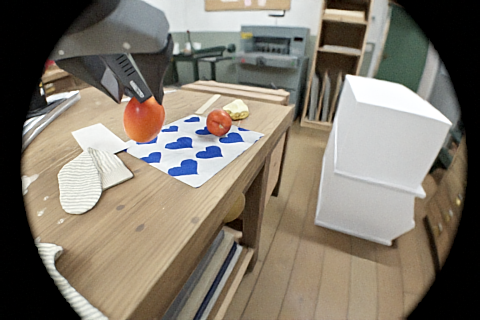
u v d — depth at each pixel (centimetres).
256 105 59.8
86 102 60.8
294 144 228.8
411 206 99.9
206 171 30.2
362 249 115.0
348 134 95.6
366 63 261.1
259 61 217.9
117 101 24.2
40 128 41.3
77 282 15.1
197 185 27.3
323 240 120.9
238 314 85.1
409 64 341.3
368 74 266.1
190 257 21.7
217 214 26.0
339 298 91.0
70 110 54.3
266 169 67.6
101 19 12.2
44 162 30.6
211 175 29.4
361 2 205.7
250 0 277.6
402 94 111.0
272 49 260.3
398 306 84.0
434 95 228.6
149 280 16.4
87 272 16.2
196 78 269.9
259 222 82.2
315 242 119.6
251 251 90.9
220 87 123.6
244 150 36.0
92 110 53.7
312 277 100.8
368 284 96.3
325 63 283.5
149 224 21.6
